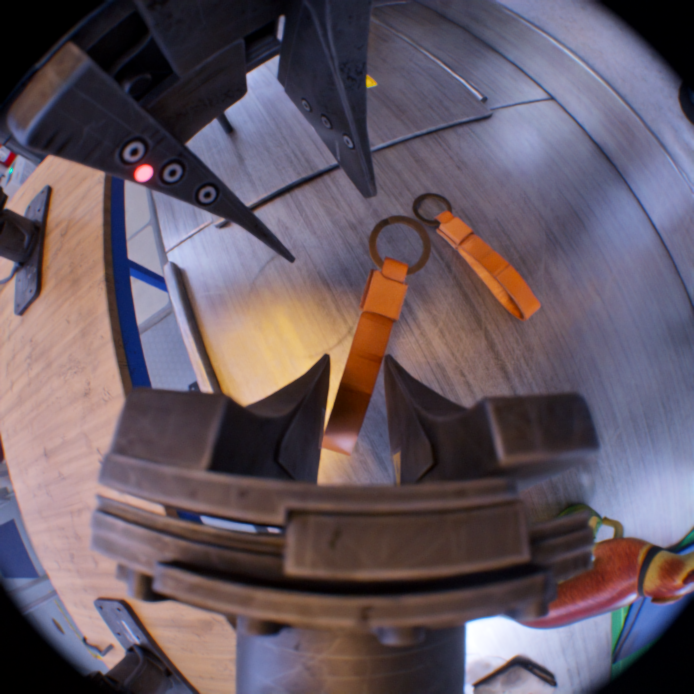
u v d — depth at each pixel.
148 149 0.055
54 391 0.219
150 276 0.770
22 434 0.220
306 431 0.095
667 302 0.195
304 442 0.092
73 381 0.218
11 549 1.113
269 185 0.232
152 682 0.132
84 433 0.210
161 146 0.057
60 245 0.244
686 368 0.184
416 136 0.235
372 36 0.256
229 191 0.085
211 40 0.052
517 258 0.214
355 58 0.068
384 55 0.248
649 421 0.184
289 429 0.073
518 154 0.225
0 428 0.227
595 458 0.188
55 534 0.201
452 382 0.207
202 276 0.234
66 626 0.995
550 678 0.145
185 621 0.180
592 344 0.200
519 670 0.149
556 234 0.213
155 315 1.175
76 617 0.184
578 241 0.211
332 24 0.052
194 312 0.230
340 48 0.062
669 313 0.193
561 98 0.222
